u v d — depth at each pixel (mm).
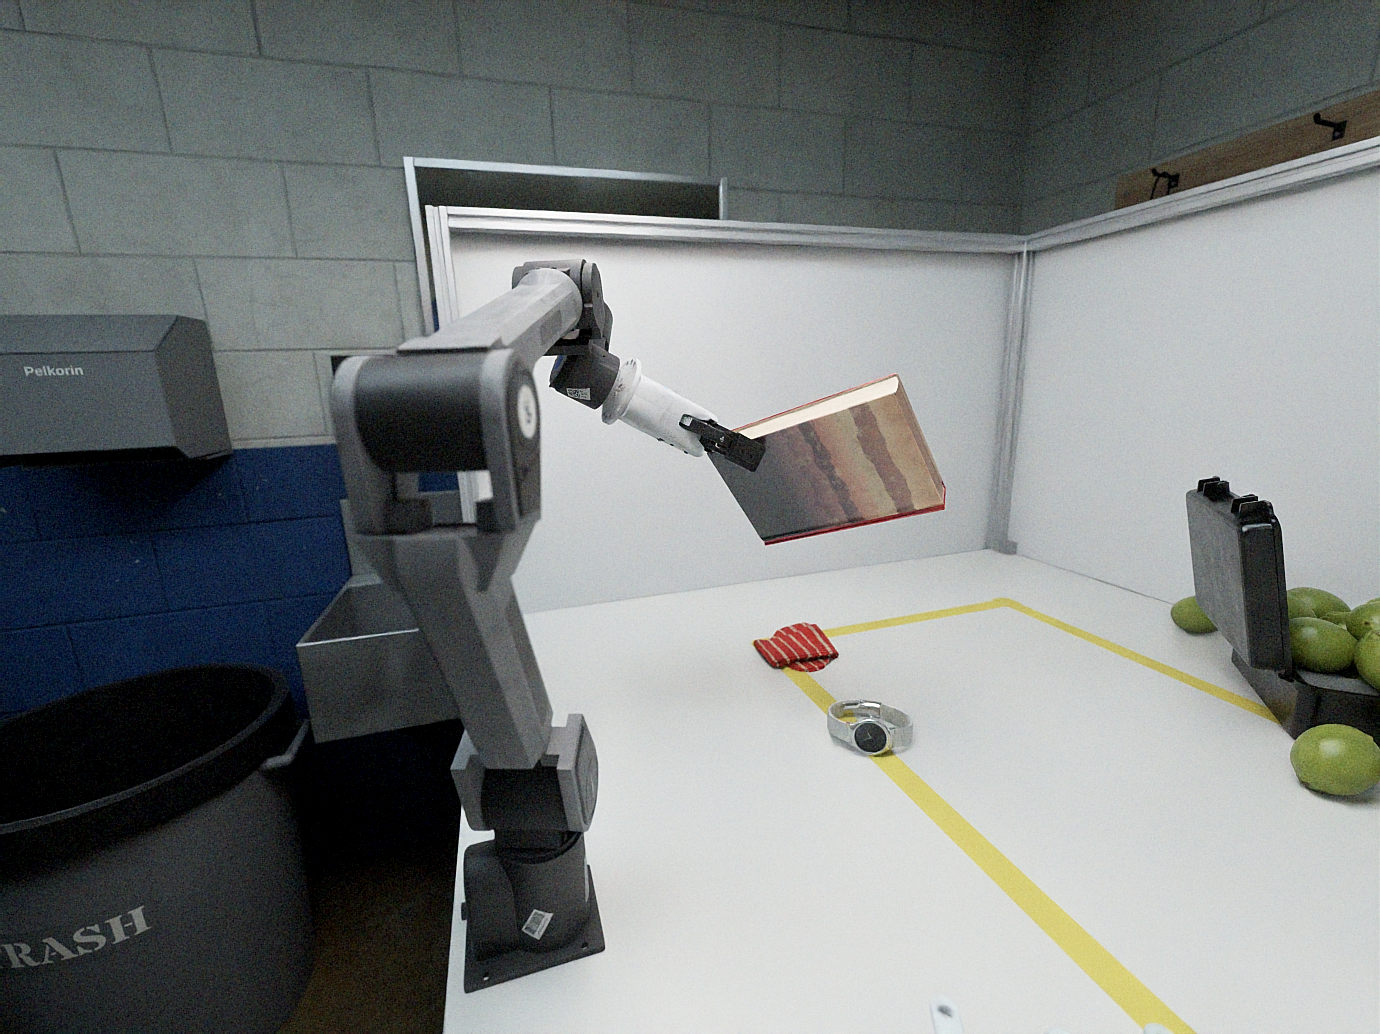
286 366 1392
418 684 1190
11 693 1375
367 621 1468
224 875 1112
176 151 1253
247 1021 1186
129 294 1282
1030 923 447
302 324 1383
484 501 294
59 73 1178
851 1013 388
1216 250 920
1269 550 617
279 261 1345
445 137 1385
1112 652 865
